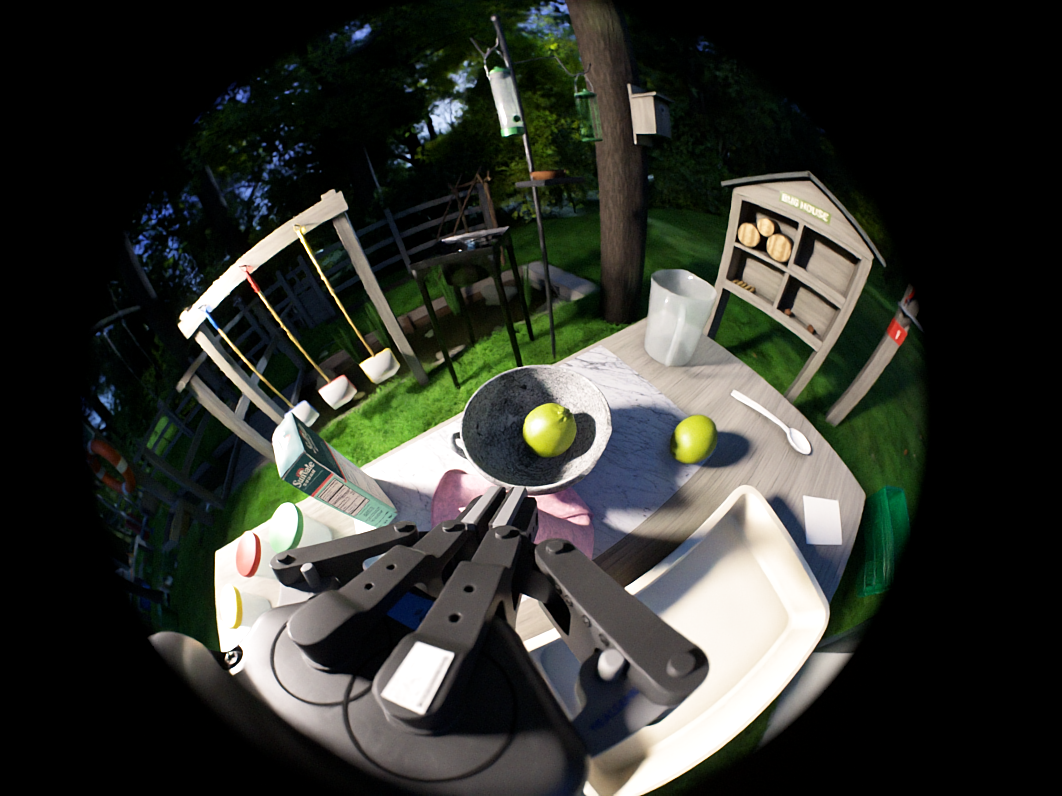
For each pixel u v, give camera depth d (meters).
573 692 0.139
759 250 0.568
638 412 0.338
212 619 0.554
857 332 0.985
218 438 1.972
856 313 1.150
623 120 0.600
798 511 0.172
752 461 0.243
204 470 1.877
